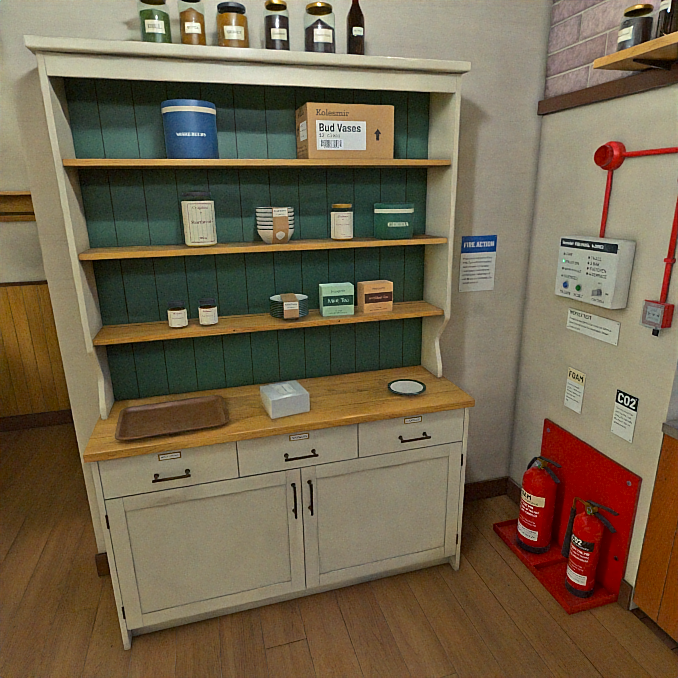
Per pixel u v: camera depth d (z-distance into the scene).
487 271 2.492
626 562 2.096
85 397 2.117
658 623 1.973
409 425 2.044
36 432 3.803
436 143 2.124
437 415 2.070
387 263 2.301
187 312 2.108
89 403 2.128
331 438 1.958
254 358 2.247
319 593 2.224
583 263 2.075
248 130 1.981
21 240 3.519
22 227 3.499
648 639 1.969
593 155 2.070
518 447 2.784
